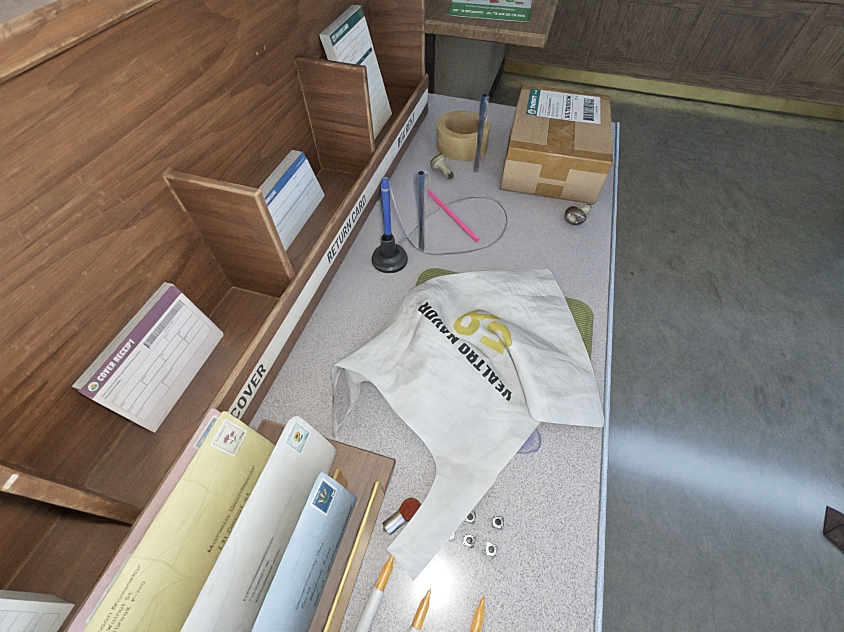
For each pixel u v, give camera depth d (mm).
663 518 1316
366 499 445
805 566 1242
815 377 1622
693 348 1694
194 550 348
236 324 551
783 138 2637
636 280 1910
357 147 695
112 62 357
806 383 1606
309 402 518
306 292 560
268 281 548
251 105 539
